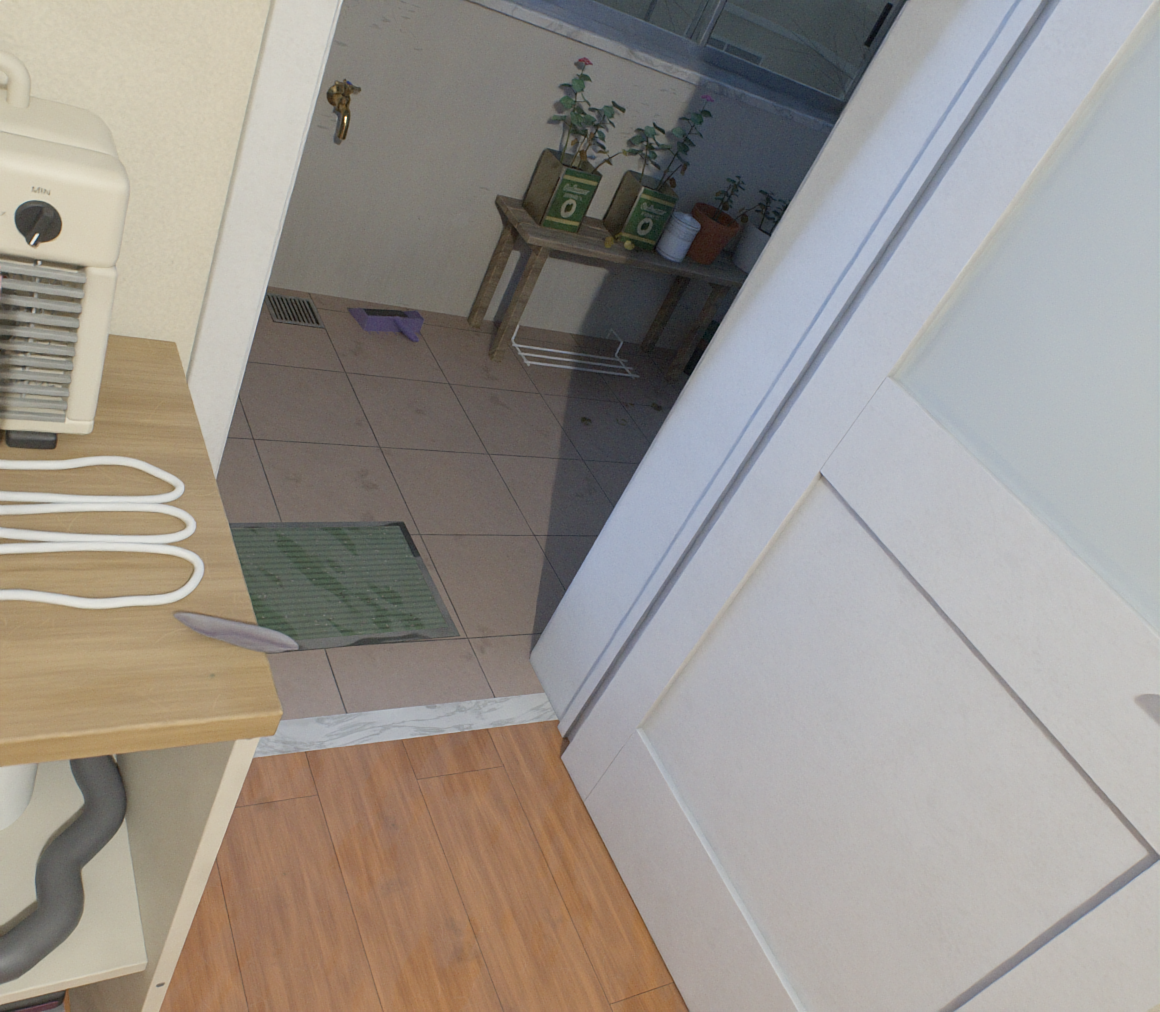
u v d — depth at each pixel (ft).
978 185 4.069
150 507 2.546
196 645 2.302
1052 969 3.803
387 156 9.172
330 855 5.312
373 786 5.757
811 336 4.932
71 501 2.455
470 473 8.606
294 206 9.125
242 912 4.881
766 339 5.239
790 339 5.099
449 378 9.696
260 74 2.711
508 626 7.306
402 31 8.441
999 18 4.162
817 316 4.954
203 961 4.631
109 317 2.410
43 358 2.401
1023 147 3.911
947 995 4.224
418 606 7.024
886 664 4.483
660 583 5.862
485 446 9.037
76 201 2.183
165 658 2.239
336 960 4.897
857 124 4.767
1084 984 3.703
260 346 8.727
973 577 4.082
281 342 8.918
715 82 10.057
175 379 3.024
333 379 8.819
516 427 9.526
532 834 5.975
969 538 4.098
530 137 9.669
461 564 7.620
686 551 5.710
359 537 7.317
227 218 2.955
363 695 6.238
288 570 6.753
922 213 4.285
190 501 2.652
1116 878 3.655
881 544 4.507
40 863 3.030
